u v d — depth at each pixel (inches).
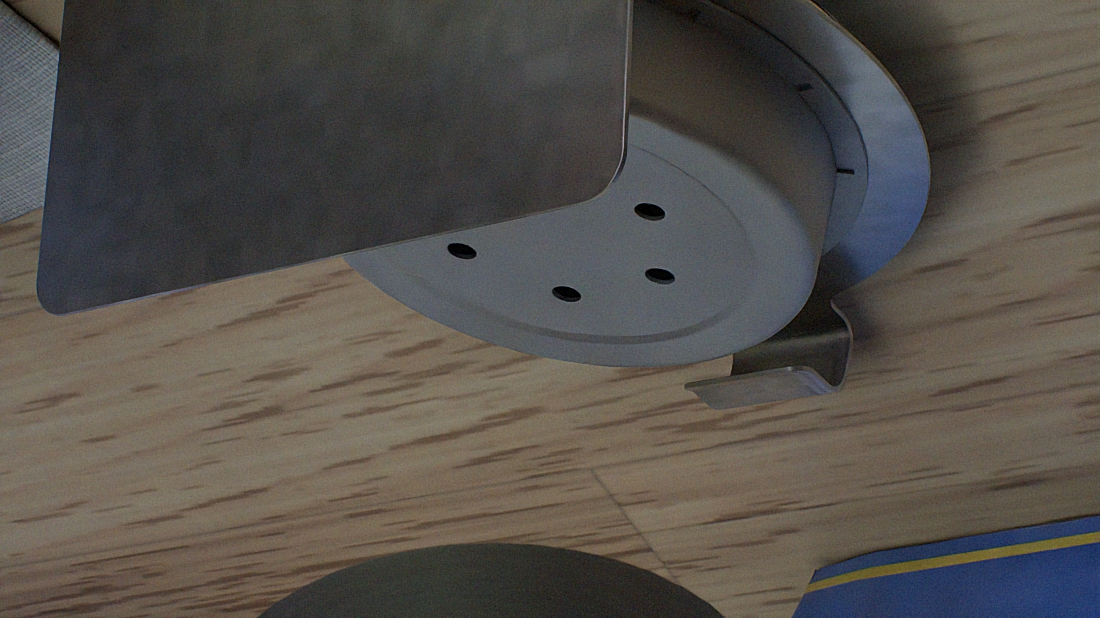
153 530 15.24
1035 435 12.84
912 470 13.24
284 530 14.92
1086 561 12.89
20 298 14.10
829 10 11.36
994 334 12.44
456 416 13.85
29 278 13.96
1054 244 11.96
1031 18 11.11
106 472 14.97
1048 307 12.23
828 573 13.80
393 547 14.77
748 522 13.84
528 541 14.42
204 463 14.68
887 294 12.44
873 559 13.65
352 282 13.34
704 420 13.38
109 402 14.52
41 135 13.07
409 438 14.07
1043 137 11.54
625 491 13.92
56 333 14.22
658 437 13.56
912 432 13.05
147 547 15.37
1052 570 12.97
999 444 12.95
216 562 15.30
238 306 13.69
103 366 14.32
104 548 15.49
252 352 13.92
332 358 13.78
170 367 14.18
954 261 12.18
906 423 13.01
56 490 15.21
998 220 11.94
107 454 14.85
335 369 13.84
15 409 14.78
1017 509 13.24
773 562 14.01
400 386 13.80
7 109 13.00
